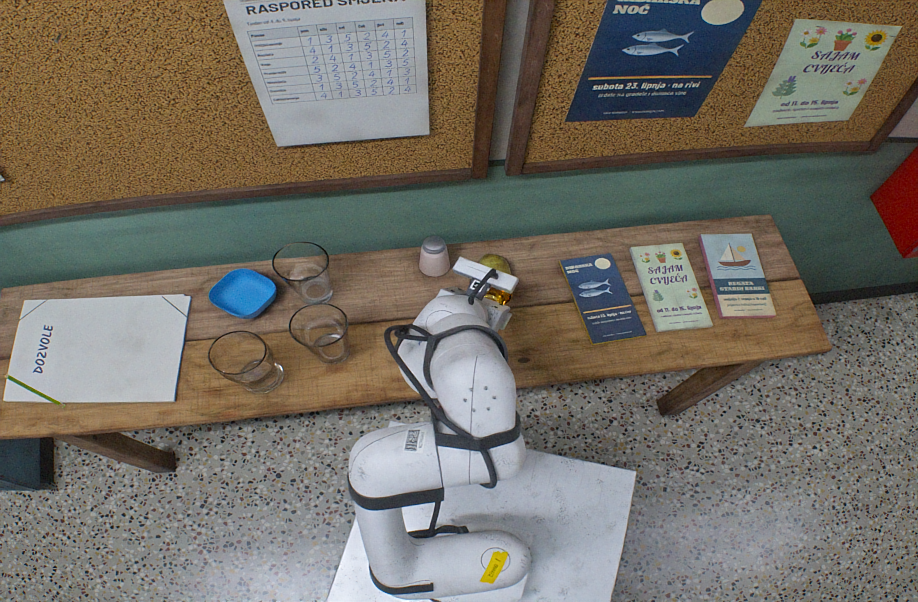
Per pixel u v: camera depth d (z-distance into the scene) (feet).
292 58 2.545
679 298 4.030
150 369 3.749
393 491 2.120
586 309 3.994
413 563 2.379
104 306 3.937
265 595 5.331
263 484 5.786
